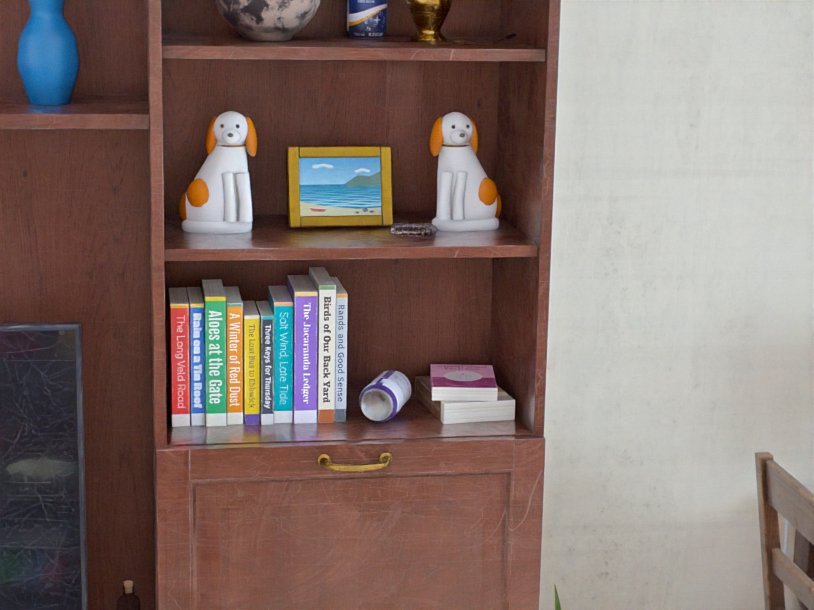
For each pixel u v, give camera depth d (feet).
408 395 8.733
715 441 10.003
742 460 10.060
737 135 9.599
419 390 9.011
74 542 8.392
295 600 8.361
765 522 9.315
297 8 8.131
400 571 8.421
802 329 9.936
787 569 9.109
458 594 8.502
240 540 8.242
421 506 8.362
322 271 8.756
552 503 9.915
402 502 8.341
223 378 8.409
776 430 10.054
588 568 10.048
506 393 8.777
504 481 8.431
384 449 8.259
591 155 9.480
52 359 8.168
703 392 9.919
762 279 9.822
